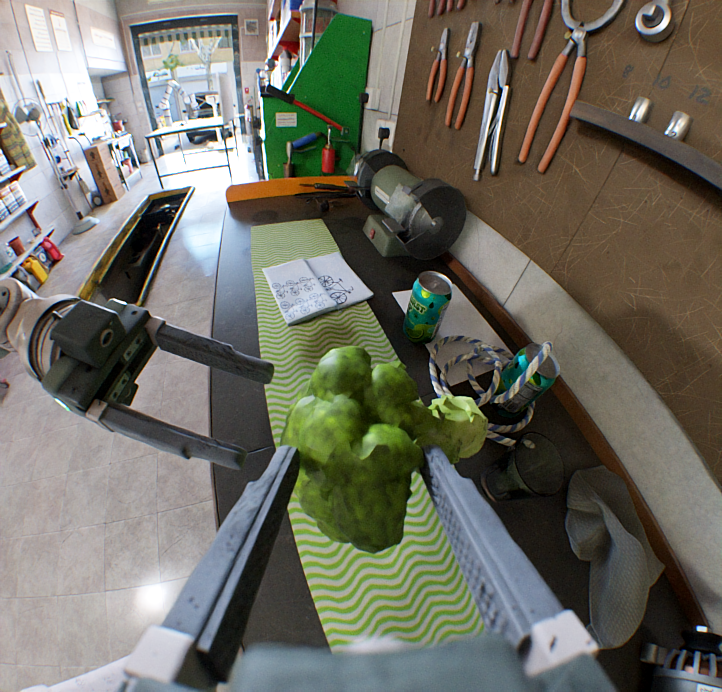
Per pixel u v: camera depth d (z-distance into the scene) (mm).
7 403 848
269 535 76
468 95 385
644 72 140
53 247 1680
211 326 409
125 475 872
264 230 644
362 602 209
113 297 2326
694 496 198
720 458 156
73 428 918
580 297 325
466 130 434
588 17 157
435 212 472
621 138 189
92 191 2589
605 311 292
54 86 1370
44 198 1657
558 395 407
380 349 426
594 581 220
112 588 587
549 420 378
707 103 99
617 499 279
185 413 1123
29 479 688
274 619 187
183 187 3079
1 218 1051
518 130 333
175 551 751
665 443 244
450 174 520
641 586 164
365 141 935
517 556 56
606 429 339
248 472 277
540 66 250
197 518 852
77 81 1743
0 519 517
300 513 258
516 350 475
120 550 684
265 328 421
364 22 600
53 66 1233
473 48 323
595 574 225
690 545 192
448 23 351
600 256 280
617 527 211
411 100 554
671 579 199
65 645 378
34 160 1302
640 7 101
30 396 930
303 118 810
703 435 178
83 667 361
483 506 79
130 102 3461
